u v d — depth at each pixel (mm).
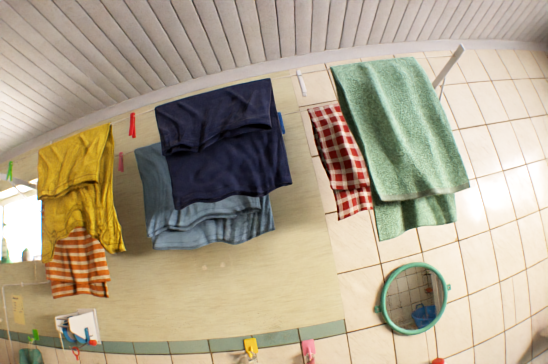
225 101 606
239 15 761
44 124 1021
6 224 1084
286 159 581
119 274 915
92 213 605
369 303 801
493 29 868
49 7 518
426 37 946
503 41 936
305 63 1022
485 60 953
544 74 902
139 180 993
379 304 796
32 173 1083
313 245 867
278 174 576
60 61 724
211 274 881
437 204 534
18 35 549
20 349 799
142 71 909
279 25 831
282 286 847
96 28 657
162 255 915
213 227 756
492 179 836
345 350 773
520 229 776
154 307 873
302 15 799
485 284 755
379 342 765
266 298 843
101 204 607
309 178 921
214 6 707
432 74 963
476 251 788
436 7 773
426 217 522
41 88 805
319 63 1019
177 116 611
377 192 506
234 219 753
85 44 699
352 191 746
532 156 829
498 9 742
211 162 596
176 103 624
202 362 810
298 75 607
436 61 975
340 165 732
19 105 837
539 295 699
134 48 788
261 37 881
